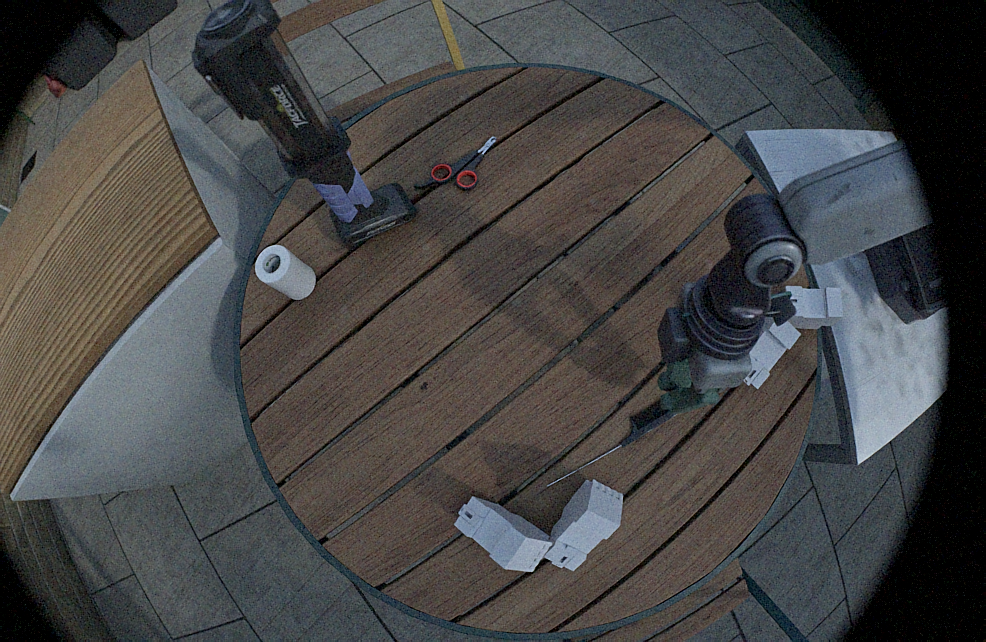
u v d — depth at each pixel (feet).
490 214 1.674
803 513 3.327
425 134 1.773
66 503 4.226
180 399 2.464
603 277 1.586
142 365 1.895
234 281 1.944
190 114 2.650
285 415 1.620
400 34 4.858
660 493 1.426
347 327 1.654
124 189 1.749
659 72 4.383
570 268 1.605
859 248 0.599
